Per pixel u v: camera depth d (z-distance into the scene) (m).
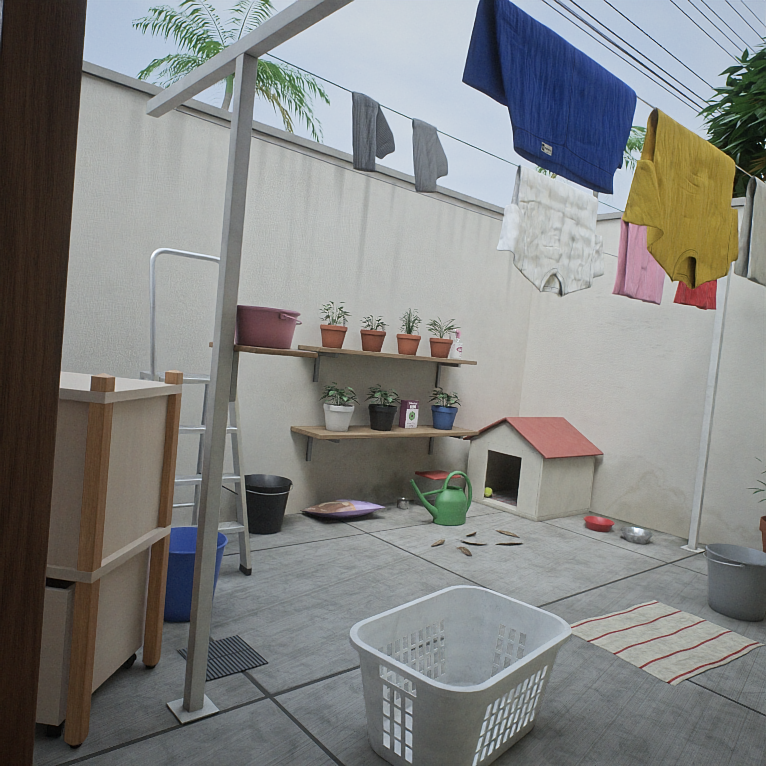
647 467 3.964
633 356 4.067
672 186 1.711
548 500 3.877
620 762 1.548
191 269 2.968
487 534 3.448
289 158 3.251
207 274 3.022
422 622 1.751
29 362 1.032
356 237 3.582
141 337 2.847
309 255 3.388
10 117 0.982
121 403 1.477
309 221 3.367
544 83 1.309
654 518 3.916
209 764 1.397
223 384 1.544
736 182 5.191
